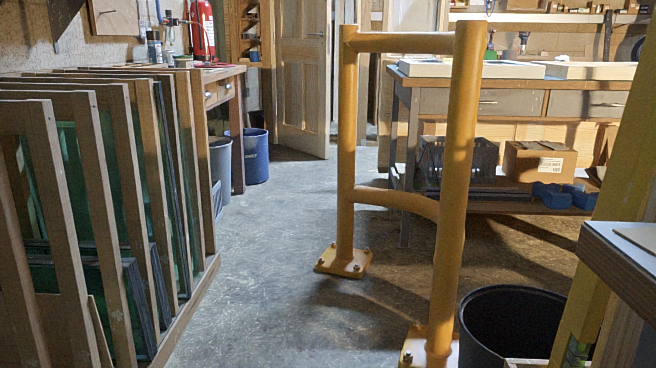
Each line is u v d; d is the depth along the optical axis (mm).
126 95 1175
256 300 1811
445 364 1424
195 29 2978
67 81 1320
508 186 2562
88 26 1880
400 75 2068
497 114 2050
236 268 2059
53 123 886
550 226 2571
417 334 1566
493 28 5176
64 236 940
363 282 1955
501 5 5454
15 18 1469
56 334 1082
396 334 1614
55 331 1078
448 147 1248
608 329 592
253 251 2224
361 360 1482
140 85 1310
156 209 1436
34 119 861
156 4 2437
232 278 1973
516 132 3191
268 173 3325
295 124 4164
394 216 2679
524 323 1085
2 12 1413
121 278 1174
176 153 1539
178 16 2864
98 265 1185
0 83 1170
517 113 2044
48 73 1476
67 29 1741
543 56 5199
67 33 1742
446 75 1998
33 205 1483
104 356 1107
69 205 944
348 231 2018
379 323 1675
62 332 1078
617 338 591
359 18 4036
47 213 925
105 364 1120
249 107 5004
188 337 1584
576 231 2508
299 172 3535
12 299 890
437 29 4088
